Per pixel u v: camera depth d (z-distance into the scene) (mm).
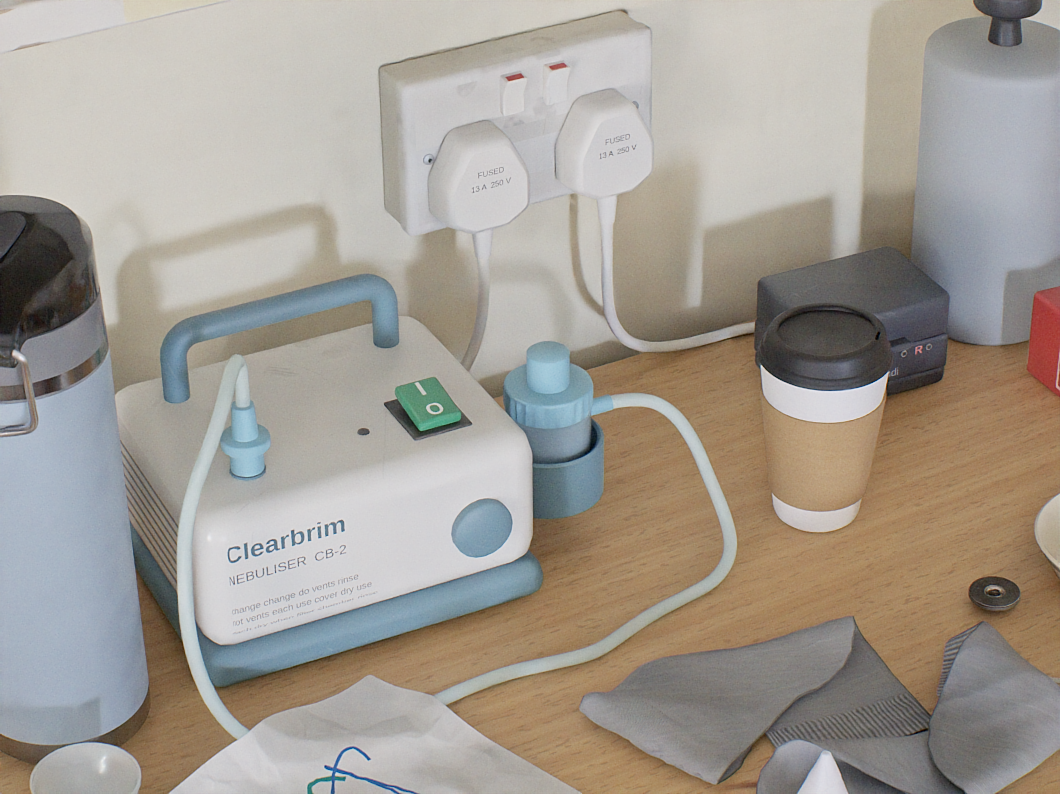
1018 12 1365
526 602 1245
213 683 1183
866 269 1405
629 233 1435
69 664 1111
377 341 1272
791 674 1176
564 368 1241
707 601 1240
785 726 1150
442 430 1203
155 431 1215
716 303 1486
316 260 1347
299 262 1343
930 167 1412
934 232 1424
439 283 1390
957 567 1254
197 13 1254
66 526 1080
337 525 1172
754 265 1488
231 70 1276
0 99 1225
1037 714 1121
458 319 1406
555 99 1328
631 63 1345
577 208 1411
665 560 1271
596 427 1273
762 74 1431
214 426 1114
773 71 1434
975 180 1390
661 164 1425
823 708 1160
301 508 1163
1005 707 1130
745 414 1385
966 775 1096
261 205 1317
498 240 1396
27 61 1223
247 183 1308
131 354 1319
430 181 1314
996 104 1365
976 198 1395
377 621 1205
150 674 1205
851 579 1250
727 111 1431
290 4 1276
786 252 1495
